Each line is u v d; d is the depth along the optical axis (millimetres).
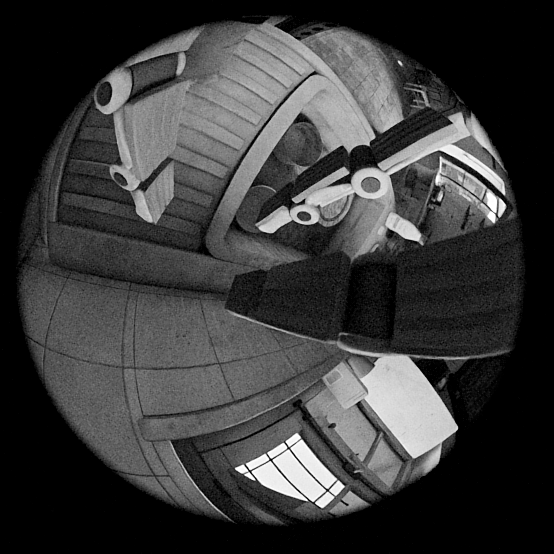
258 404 170
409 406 273
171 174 51
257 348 282
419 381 295
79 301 114
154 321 203
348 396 321
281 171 411
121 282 208
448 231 965
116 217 158
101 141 68
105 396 63
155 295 244
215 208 248
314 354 346
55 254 81
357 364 437
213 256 298
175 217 217
